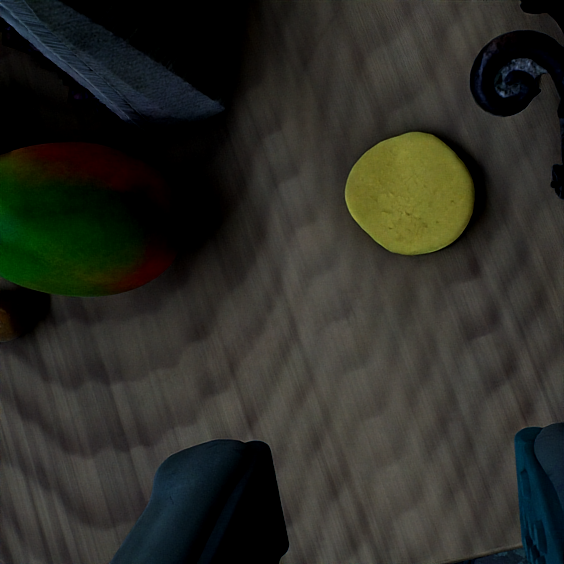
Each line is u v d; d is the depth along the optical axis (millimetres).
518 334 261
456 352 269
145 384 314
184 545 65
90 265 253
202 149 307
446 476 269
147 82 261
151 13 253
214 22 299
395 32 279
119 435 318
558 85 221
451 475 269
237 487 74
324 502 285
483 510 264
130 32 240
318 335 287
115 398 319
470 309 267
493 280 265
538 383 259
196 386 306
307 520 288
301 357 290
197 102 286
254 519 74
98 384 323
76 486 326
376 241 268
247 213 299
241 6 302
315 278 288
